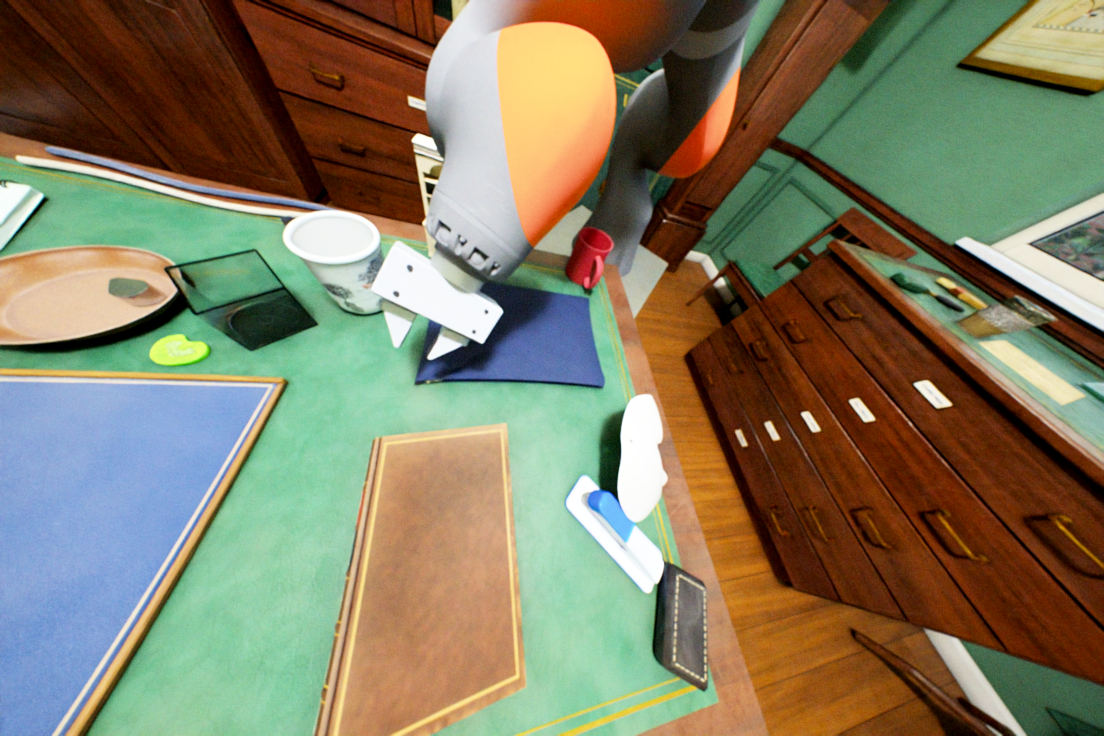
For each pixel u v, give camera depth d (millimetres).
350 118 1067
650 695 257
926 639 1144
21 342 248
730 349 1305
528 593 270
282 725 194
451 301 249
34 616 189
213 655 201
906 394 763
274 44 896
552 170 193
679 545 339
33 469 221
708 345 1435
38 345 268
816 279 985
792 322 1037
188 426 259
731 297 2147
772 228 1889
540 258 582
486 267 224
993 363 679
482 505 264
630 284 818
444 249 225
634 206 660
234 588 219
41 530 207
